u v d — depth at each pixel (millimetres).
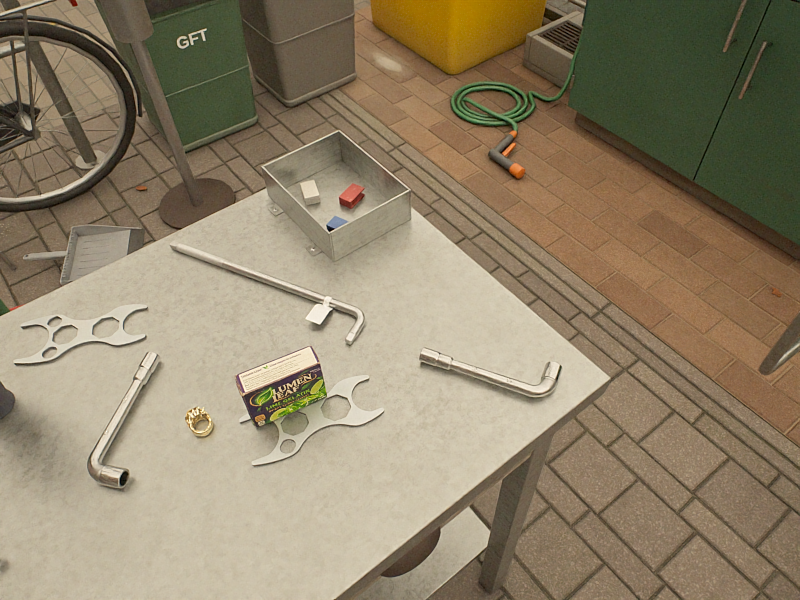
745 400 1698
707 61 1874
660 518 1507
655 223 2120
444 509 653
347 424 711
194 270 865
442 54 2654
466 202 2207
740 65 1802
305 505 658
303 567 619
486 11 2562
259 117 2537
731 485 1555
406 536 636
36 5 1668
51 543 639
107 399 741
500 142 2353
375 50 2832
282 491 667
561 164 2320
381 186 940
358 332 786
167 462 691
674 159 2137
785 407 1683
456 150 2384
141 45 1750
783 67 1712
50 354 783
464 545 1278
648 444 1624
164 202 2213
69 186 2207
